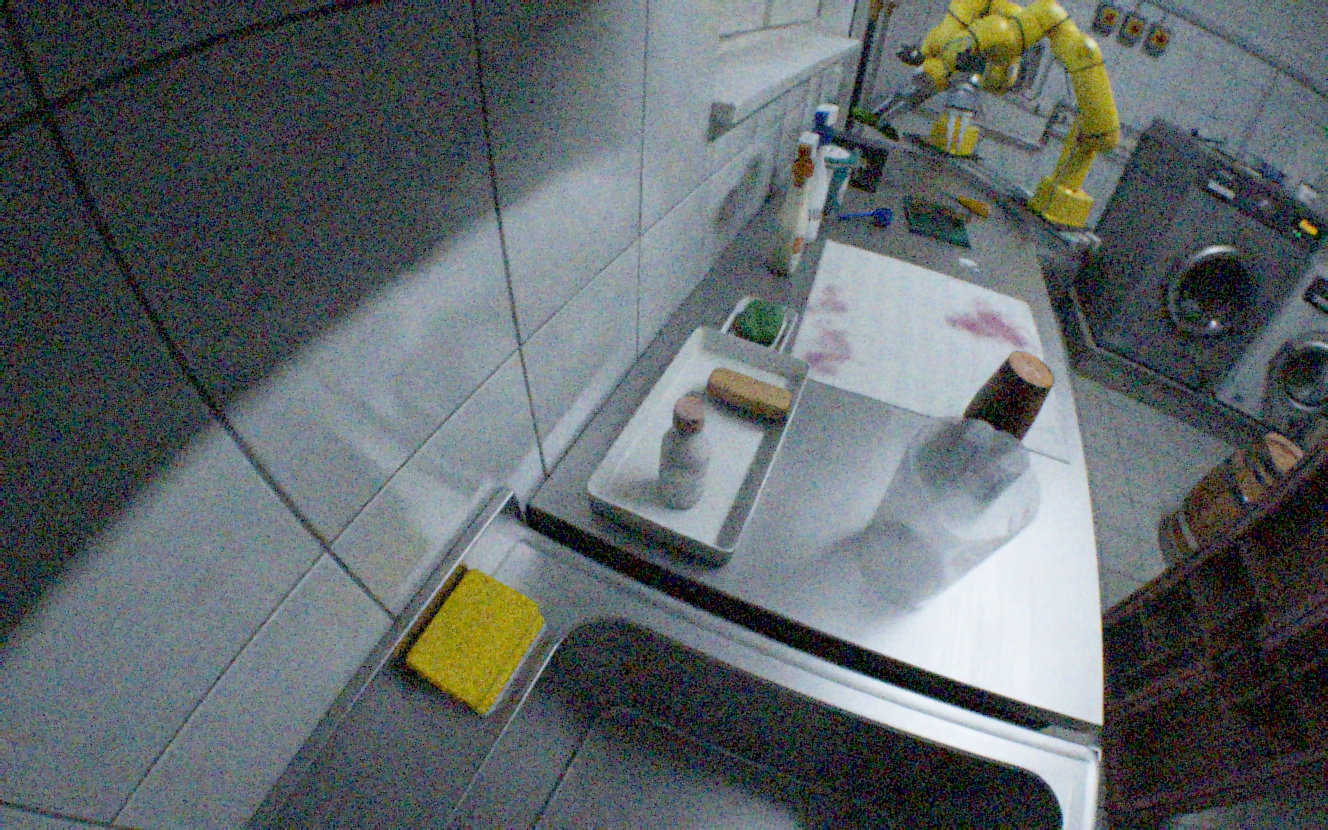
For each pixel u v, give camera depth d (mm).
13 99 69
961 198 1136
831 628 422
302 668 261
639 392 605
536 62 280
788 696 391
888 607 437
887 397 627
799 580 453
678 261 658
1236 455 1232
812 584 451
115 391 131
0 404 91
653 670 481
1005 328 764
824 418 596
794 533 487
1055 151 2243
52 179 89
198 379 165
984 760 342
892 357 683
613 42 341
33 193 85
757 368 641
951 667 396
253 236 168
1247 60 1417
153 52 102
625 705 625
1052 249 2304
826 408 607
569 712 500
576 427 546
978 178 1233
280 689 245
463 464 373
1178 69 1647
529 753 419
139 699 154
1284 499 718
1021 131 2269
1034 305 831
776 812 542
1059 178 989
